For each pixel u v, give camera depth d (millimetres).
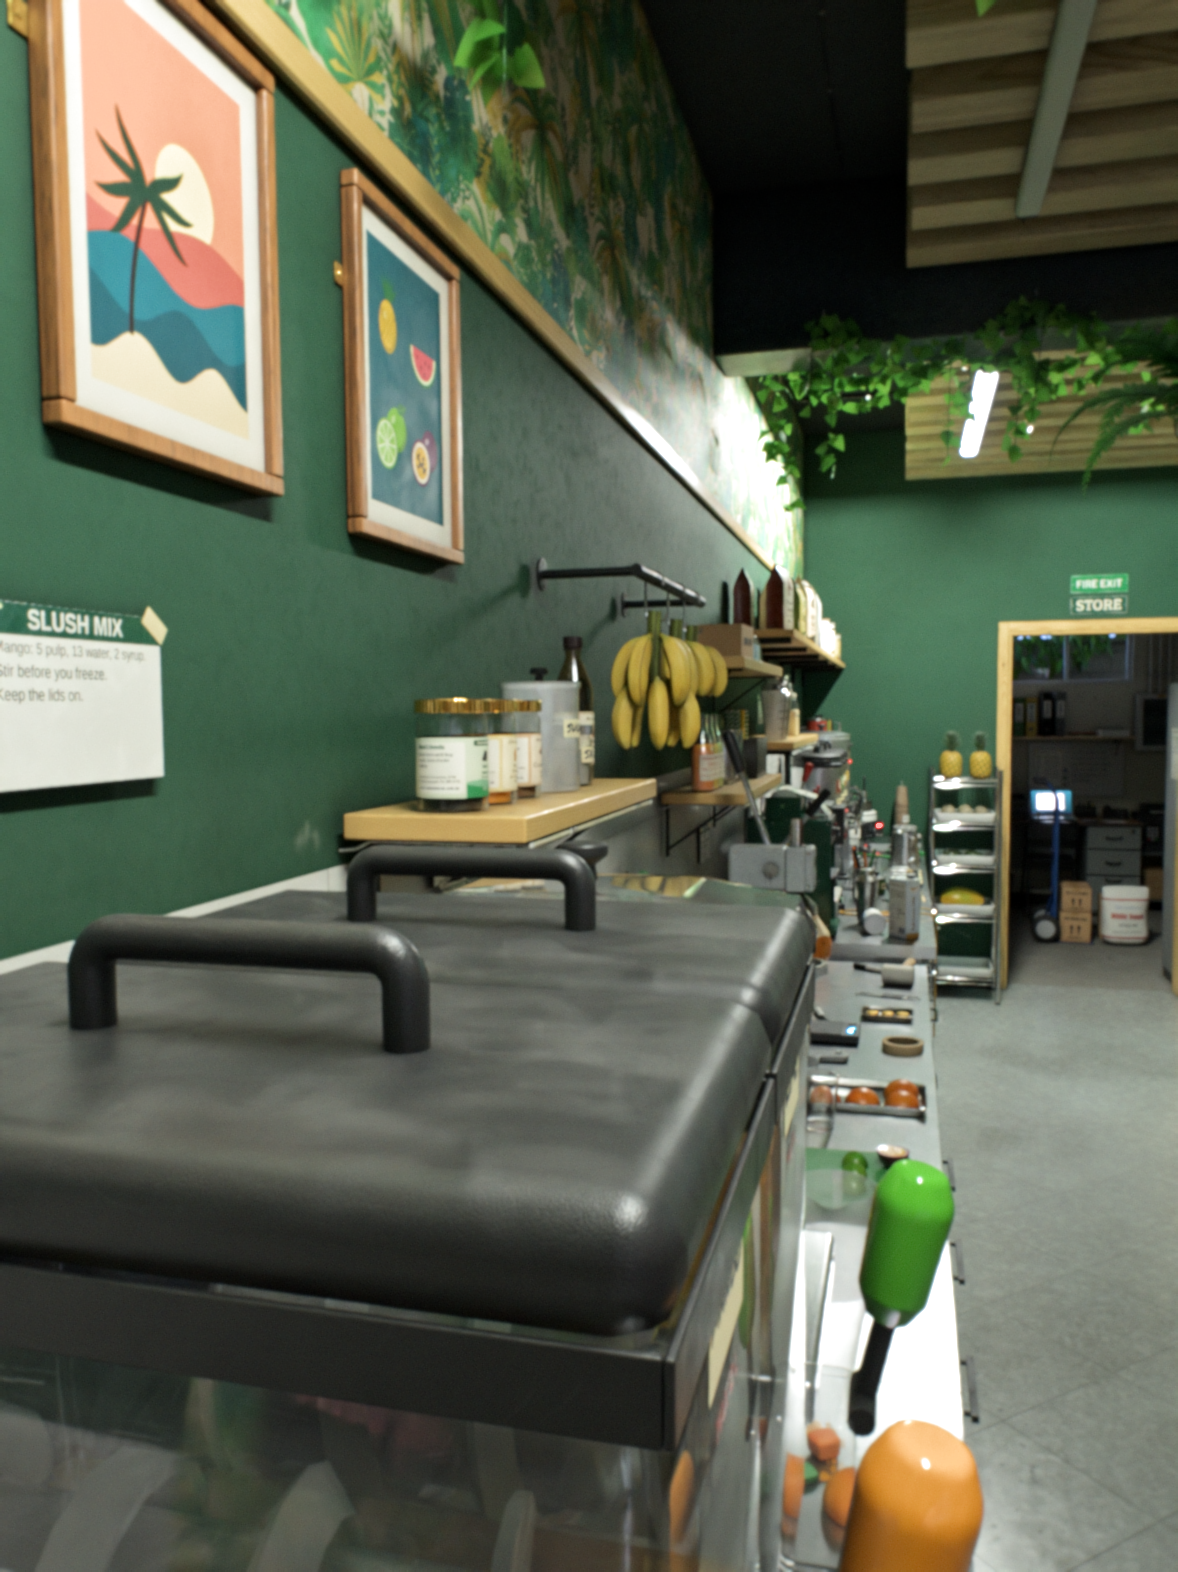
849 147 3458
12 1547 431
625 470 2648
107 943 408
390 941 383
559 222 2131
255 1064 372
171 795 1021
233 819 1116
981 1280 3463
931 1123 2346
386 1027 383
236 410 1096
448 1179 285
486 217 1765
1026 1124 4750
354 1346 284
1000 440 5825
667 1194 280
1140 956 7902
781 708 4214
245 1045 393
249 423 1118
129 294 944
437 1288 278
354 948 383
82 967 412
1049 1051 5749
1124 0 2196
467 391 1696
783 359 3850
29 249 850
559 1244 270
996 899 6970
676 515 3238
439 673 1605
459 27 1652
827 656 5519
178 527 1027
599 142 2399
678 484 3261
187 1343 296
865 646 7100
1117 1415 2800
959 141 2807
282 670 1201
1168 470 6604
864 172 3621
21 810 848
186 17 1006
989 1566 2312
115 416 929
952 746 6706
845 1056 2751
